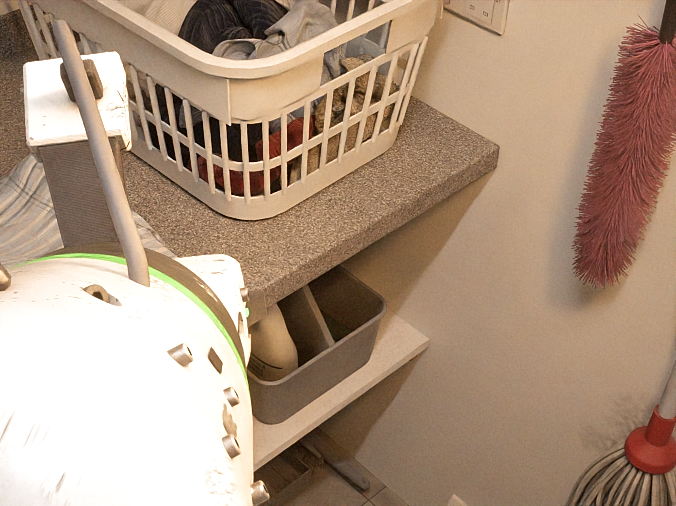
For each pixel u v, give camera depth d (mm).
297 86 1093
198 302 308
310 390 1542
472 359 1628
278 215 1236
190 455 193
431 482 1895
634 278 1294
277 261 1174
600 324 1377
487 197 1430
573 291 1387
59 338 200
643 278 1283
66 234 381
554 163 1307
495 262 1480
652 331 1312
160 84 1143
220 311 346
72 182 376
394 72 1342
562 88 1241
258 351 1495
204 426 203
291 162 1249
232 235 1206
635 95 1087
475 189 1441
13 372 190
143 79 1286
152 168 1298
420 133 1376
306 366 1475
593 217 1197
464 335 1615
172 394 201
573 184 1299
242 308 427
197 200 1253
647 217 1234
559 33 1207
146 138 1246
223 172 1154
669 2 1028
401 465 1950
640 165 1126
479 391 1653
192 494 189
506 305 1505
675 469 1354
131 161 1308
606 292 1341
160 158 1256
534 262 1418
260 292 486
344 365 1577
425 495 1933
